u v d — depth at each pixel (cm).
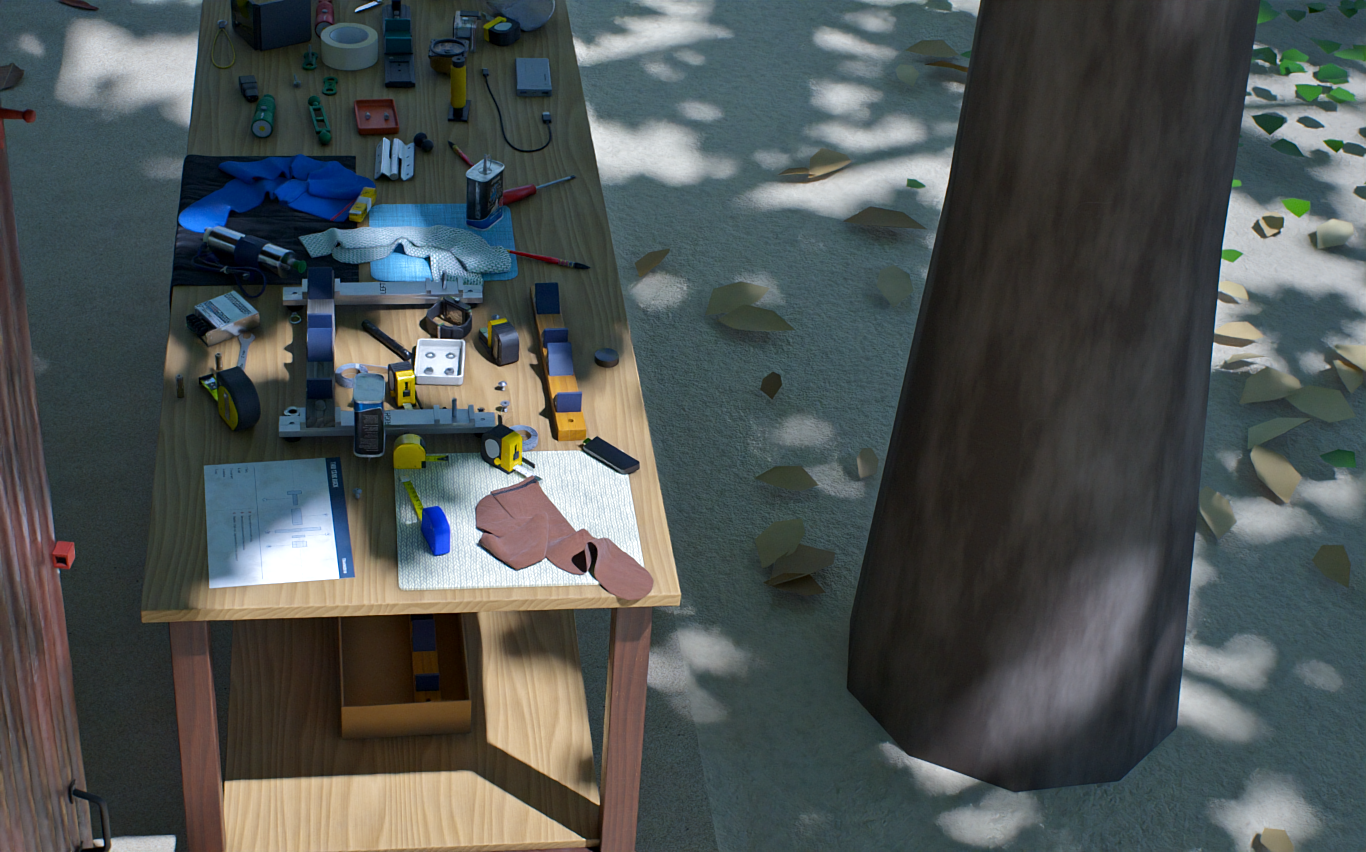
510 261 404.1
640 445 362.6
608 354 380.7
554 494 350.1
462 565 334.8
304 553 335.3
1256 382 532.1
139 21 649.6
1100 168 360.0
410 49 465.4
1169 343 379.5
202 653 335.0
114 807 400.7
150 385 505.0
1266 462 507.6
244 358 374.7
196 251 401.0
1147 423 386.5
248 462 352.5
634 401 372.4
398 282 390.6
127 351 515.2
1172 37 349.2
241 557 333.7
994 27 363.0
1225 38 354.0
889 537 418.5
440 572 333.2
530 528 339.3
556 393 369.0
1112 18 347.5
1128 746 423.2
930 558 408.5
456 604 329.3
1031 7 354.0
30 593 258.5
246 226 409.1
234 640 405.4
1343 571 476.3
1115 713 416.9
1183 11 347.3
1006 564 399.9
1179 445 396.2
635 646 344.6
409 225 412.7
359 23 478.4
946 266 388.2
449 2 489.3
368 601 327.5
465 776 381.4
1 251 237.2
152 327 523.7
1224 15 350.7
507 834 371.2
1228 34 354.3
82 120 600.6
